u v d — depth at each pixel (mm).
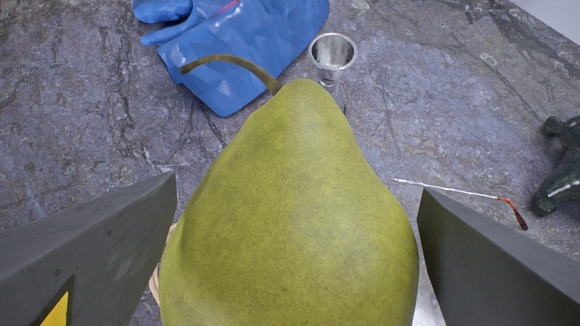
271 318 84
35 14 468
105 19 464
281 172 95
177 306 95
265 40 390
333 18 461
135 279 87
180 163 384
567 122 354
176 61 360
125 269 83
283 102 102
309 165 96
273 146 99
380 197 96
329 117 102
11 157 389
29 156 389
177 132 399
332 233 87
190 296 92
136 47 445
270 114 103
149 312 327
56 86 424
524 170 378
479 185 372
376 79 424
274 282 84
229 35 366
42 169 383
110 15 466
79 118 407
